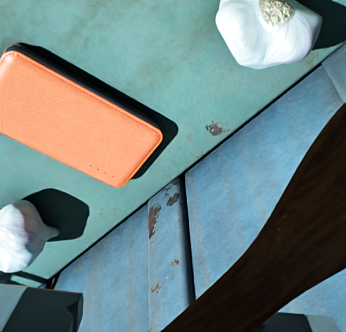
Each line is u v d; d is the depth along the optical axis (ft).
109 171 1.448
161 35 1.265
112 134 1.371
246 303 0.269
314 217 0.263
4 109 1.310
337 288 0.953
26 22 1.231
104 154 1.410
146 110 1.396
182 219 1.429
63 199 1.579
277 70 1.337
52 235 1.612
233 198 1.338
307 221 0.262
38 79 1.262
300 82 1.405
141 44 1.278
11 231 1.432
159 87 1.354
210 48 1.292
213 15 1.240
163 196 1.560
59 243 1.696
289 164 1.249
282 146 1.308
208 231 1.338
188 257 1.327
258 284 0.267
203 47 1.289
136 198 1.590
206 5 1.224
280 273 0.267
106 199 1.586
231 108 1.403
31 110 1.315
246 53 1.116
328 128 0.263
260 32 1.104
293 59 1.127
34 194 1.562
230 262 1.209
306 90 1.365
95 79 1.332
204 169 1.519
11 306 0.274
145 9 1.224
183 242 1.362
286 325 0.285
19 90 1.279
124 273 1.526
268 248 0.262
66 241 1.692
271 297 0.270
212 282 1.217
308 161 0.260
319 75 1.359
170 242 1.396
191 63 1.315
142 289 1.412
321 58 1.323
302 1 1.227
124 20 1.238
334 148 0.259
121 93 1.360
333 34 1.283
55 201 1.583
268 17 1.095
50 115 1.327
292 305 1.008
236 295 0.267
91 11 1.221
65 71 1.294
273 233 0.260
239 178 1.367
